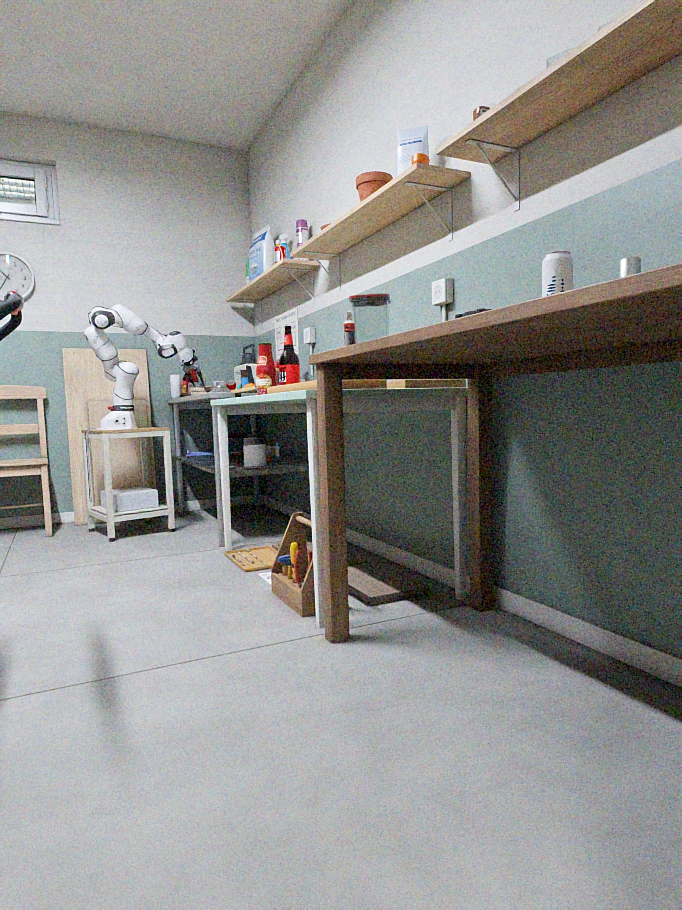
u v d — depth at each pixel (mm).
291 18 2829
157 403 4108
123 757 1210
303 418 3594
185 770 1160
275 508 4163
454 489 2103
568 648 1681
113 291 3938
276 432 4068
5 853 953
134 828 1002
